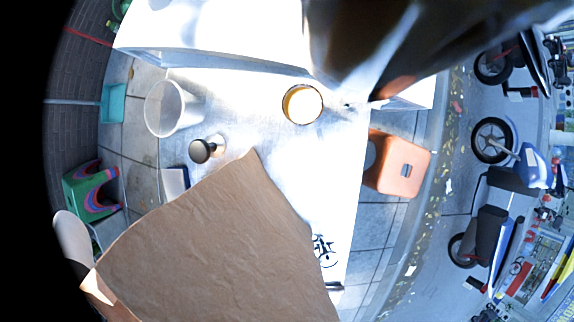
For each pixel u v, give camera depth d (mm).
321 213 400
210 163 315
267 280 114
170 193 260
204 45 348
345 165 407
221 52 372
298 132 369
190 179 301
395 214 1145
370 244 1108
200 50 354
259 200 223
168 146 278
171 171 260
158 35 285
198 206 98
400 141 705
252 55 396
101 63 336
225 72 309
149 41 274
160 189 666
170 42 307
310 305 133
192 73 283
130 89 539
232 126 325
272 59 413
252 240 135
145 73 575
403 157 719
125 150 554
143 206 611
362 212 1060
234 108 323
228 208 133
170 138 278
